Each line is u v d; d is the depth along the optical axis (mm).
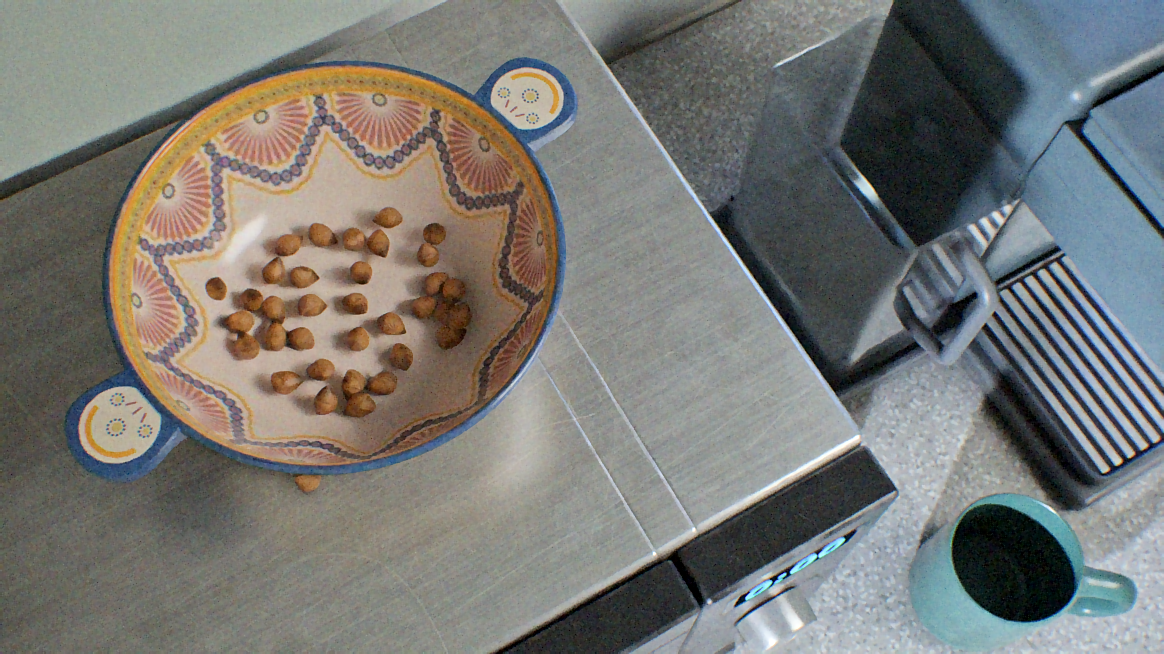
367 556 620
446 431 566
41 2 298
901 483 927
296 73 639
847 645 881
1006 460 934
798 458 640
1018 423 926
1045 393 911
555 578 616
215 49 342
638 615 611
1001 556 903
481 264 662
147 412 569
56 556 619
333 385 644
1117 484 905
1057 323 949
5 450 639
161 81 341
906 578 900
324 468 559
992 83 766
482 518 627
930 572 838
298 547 621
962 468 931
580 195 698
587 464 638
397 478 635
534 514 628
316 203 679
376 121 662
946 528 825
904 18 817
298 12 346
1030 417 924
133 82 336
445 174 667
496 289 652
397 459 561
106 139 841
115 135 843
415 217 678
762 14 1087
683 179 703
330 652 602
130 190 612
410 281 667
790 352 663
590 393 653
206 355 635
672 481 635
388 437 617
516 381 576
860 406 950
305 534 624
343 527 625
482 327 649
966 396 953
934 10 784
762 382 656
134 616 608
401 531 625
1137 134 692
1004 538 891
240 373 640
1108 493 905
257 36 346
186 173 638
